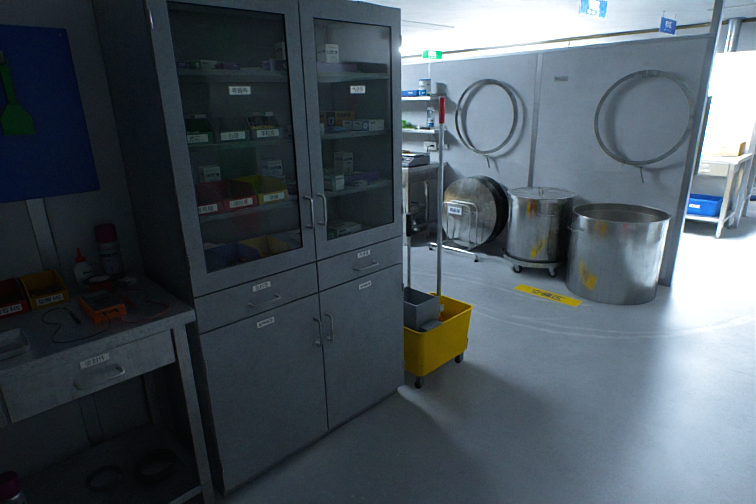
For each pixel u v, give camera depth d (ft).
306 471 6.315
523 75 13.402
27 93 4.804
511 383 8.125
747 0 17.557
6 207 4.917
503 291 11.945
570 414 7.301
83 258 5.240
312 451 6.672
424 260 14.366
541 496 5.826
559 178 13.352
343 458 6.527
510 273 13.138
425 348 7.741
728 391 7.757
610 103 11.924
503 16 19.699
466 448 6.653
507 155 14.366
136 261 5.935
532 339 9.567
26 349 3.908
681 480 6.011
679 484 5.950
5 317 4.594
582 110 12.458
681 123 10.926
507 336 9.712
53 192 5.137
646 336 9.567
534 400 7.658
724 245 15.026
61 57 4.935
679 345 9.197
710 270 12.976
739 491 5.824
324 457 6.554
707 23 23.068
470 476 6.161
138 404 6.343
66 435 5.795
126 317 4.537
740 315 10.351
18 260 5.084
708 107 10.649
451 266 13.799
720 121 16.400
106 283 5.072
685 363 8.585
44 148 4.999
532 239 12.350
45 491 5.254
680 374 8.256
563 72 12.581
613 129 12.017
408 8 17.387
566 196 12.183
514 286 12.239
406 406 7.592
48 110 4.954
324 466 6.393
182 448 5.857
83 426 5.912
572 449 6.582
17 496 4.616
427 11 18.095
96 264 5.624
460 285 12.395
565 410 7.396
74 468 5.577
